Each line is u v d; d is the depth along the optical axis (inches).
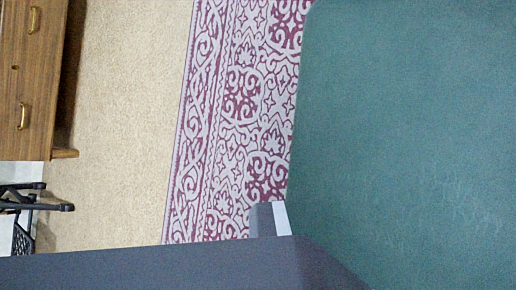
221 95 62.87
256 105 58.15
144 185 75.86
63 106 99.18
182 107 68.93
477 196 20.79
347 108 25.82
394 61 23.96
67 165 96.68
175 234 69.00
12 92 83.98
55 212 100.06
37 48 84.85
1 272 3.41
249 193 58.44
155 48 75.10
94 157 88.40
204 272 3.26
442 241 21.83
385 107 24.14
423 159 22.61
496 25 20.65
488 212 20.44
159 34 74.44
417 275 22.69
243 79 59.97
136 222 77.16
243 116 59.72
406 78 23.43
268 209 5.83
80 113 93.31
